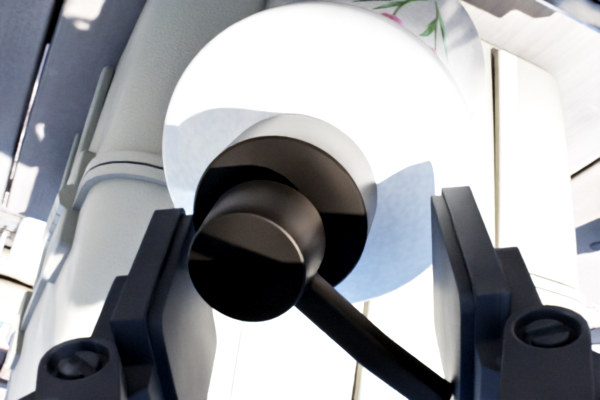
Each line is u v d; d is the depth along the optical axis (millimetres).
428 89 159
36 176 582
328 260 143
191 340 136
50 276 327
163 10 315
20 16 415
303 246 122
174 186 178
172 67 297
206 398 144
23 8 408
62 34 427
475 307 113
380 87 156
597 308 2680
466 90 234
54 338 280
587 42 378
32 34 428
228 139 159
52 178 582
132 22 412
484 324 113
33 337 385
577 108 427
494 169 344
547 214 347
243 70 161
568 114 433
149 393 113
